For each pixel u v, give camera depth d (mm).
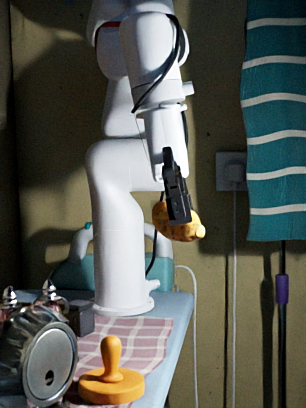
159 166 1091
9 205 1742
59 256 1807
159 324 1352
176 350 1241
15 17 1738
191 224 1102
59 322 970
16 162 1792
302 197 1464
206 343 1789
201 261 1762
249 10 1432
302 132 1448
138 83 1113
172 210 1099
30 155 1780
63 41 1731
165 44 1112
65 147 1766
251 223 1497
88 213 1782
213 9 1676
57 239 1801
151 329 1329
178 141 1091
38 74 1750
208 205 1741
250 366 1783
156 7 1318
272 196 1476
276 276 1634
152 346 1243
